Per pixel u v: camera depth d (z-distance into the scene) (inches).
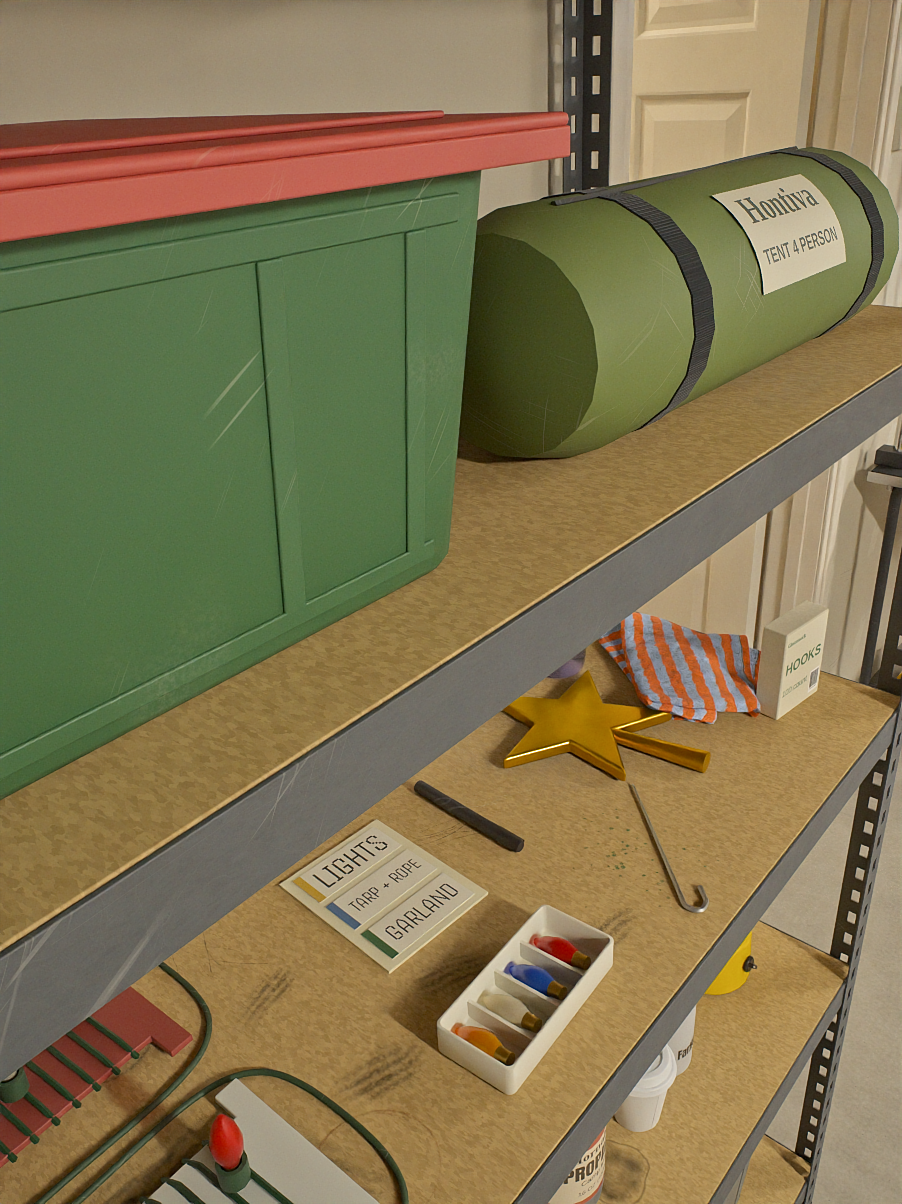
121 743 15.15
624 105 47.11
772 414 27.63
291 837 14.87
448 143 14.85
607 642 49.43
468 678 17.34
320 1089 28.70
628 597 21.16
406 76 37.16
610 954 31.59
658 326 22.47
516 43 41.20
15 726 13.61
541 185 44.93
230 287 13.69
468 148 15.19
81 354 12.38
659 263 22.75
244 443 14.86
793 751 41.62
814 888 85.80
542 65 42.80
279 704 15.89
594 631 20.41
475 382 23.62
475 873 36.16
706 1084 46.89
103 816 13.64
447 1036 28.88
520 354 22.46
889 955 79.06
